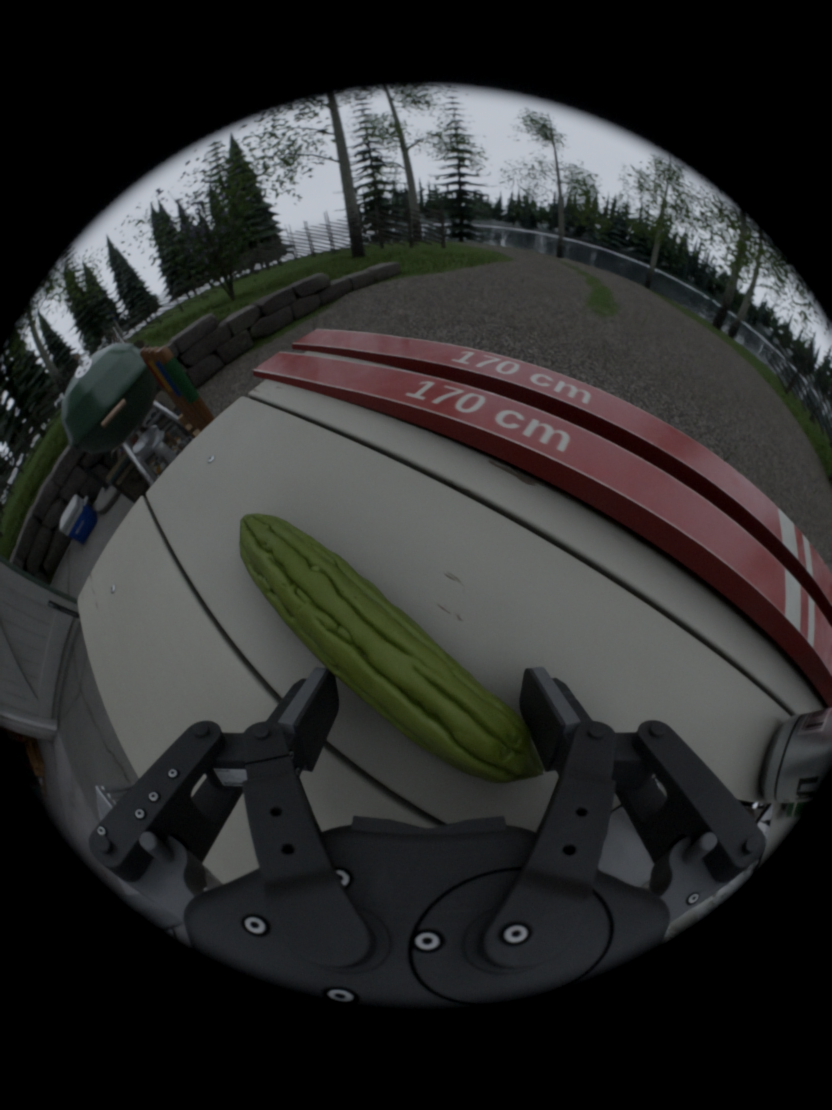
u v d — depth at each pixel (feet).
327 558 0.369
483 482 0.522
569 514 0.480
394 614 0.330
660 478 0.414
